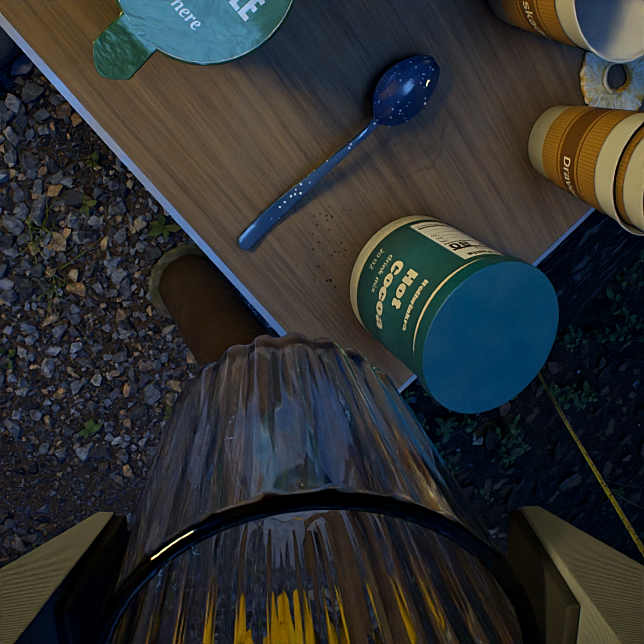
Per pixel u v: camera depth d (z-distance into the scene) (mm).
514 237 605
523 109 557
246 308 1096
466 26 508
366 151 518
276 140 488
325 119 496
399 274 500
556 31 446
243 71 459
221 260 508
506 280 463
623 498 2124
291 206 506
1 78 1046
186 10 332
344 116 500
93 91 427
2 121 1070
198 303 1111
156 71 437
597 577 94
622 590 89
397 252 514
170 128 456
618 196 480
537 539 110
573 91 569
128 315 1280
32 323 1223
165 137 457
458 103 532
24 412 1286
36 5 393
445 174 552
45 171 1129
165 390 1381
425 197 554
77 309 1243
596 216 1258
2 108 1061
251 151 484
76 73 419
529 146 571
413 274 489
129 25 325
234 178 487
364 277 535
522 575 113
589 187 505
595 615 85
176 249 1268
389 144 523
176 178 471
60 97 1095
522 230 605
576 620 91
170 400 1393
